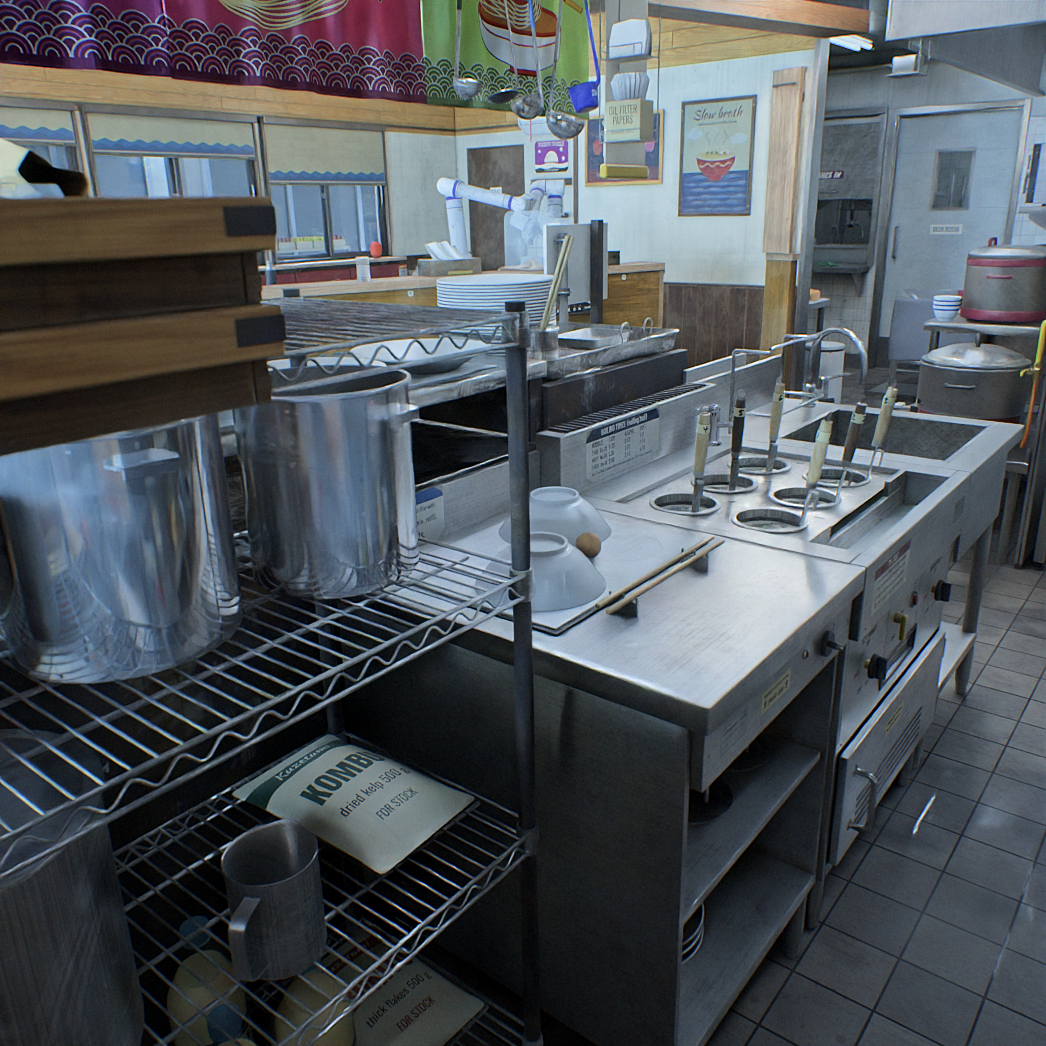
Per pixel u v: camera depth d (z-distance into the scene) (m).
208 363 0.518
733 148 5.150
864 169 7.390
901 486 2.035
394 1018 1.360
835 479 2.094
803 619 1.317
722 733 1.169
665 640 1.263
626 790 1.217
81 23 1.692
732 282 5.374
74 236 0.447
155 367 0.494
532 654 1.191
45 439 0.474
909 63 3.304
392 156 9.259
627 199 5.656
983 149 6.911
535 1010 1.376
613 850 1.262
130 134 7.116
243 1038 1.254
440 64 2.412
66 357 0.456
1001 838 2.054
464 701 1.376
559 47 2.792
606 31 2.883
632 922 1.277
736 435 1.873
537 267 4.152
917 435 2.528
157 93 7.248
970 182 7.021
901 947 1.761
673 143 5.372
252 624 1.439
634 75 2.748
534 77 2.711
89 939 0.847
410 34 2.317
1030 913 1.837
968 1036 1.571
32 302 0.455
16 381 0.439
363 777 1.272
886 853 2.015
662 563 1.513
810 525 1.742
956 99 6.882
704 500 1.917
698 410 2.181
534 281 2.047
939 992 1.659
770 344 5.300
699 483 1.766
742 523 1.823
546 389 1.916
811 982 1.686
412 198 9.577
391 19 2.275
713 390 2.322
